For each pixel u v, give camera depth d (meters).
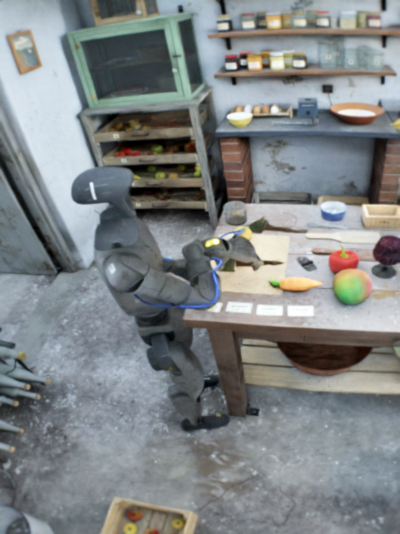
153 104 2.174
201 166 2.402
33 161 1.995
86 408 1.751
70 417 1.717
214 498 1.342
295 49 2.084
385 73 1.849
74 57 2.029
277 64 1.980
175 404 1.367
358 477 1.323
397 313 0.970
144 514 1.304
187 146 2.467
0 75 1.617
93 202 0.825
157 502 1.350
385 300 1.012
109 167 0.835
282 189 2.906
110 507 1.344
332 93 2.254
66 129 2.214
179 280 0.898
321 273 1.130
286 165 2.743
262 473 1.406
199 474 1.435
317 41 2.014
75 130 2.306
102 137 2.366
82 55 2.013
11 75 1.685
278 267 1.171
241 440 1.540
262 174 2.842
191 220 2.917
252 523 1.238
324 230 1.293
